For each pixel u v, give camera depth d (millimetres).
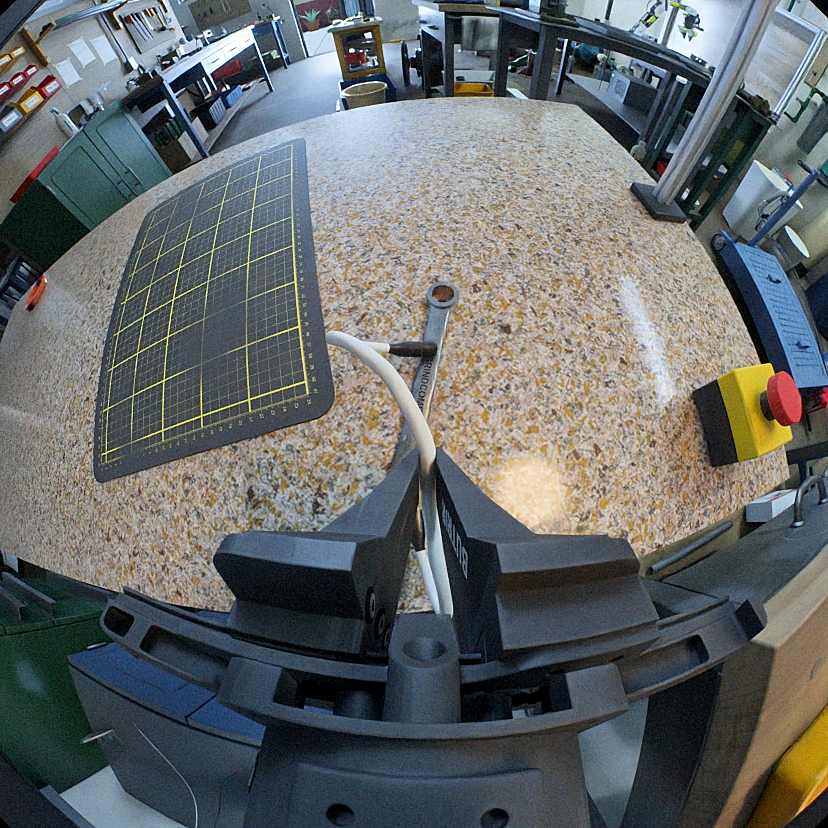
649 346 218
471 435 211
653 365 213
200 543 204
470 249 252
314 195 291
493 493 200
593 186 273
